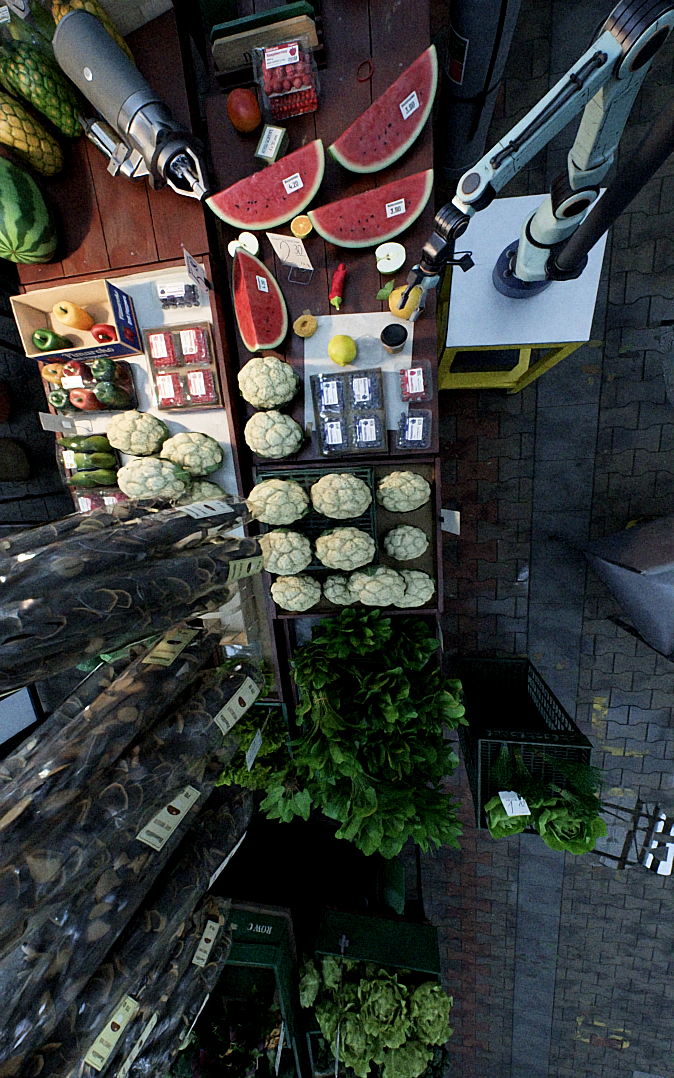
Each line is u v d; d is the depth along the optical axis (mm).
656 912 2252
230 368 1027
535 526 1819
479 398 1722
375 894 2220
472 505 1845
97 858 344
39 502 2265
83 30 697
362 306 964
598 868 2241
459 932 2559
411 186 803
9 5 828
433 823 1068
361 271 945
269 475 1022
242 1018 1410
